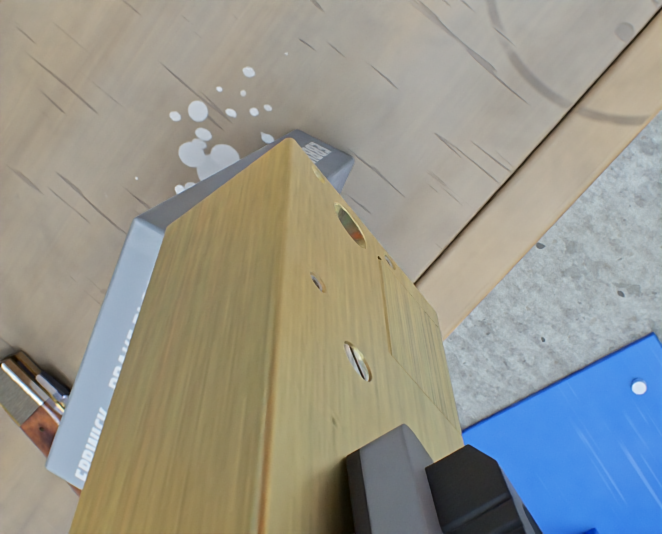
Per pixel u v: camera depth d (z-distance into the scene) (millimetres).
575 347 1238
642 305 1199
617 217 1176
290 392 96
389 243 309
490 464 90
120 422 111
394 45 290
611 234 1184
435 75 290
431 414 133
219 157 316
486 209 298
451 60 287
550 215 293
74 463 223
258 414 90
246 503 80
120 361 212
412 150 298
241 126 311
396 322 144
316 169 157
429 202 302
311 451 92
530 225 295
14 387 349
